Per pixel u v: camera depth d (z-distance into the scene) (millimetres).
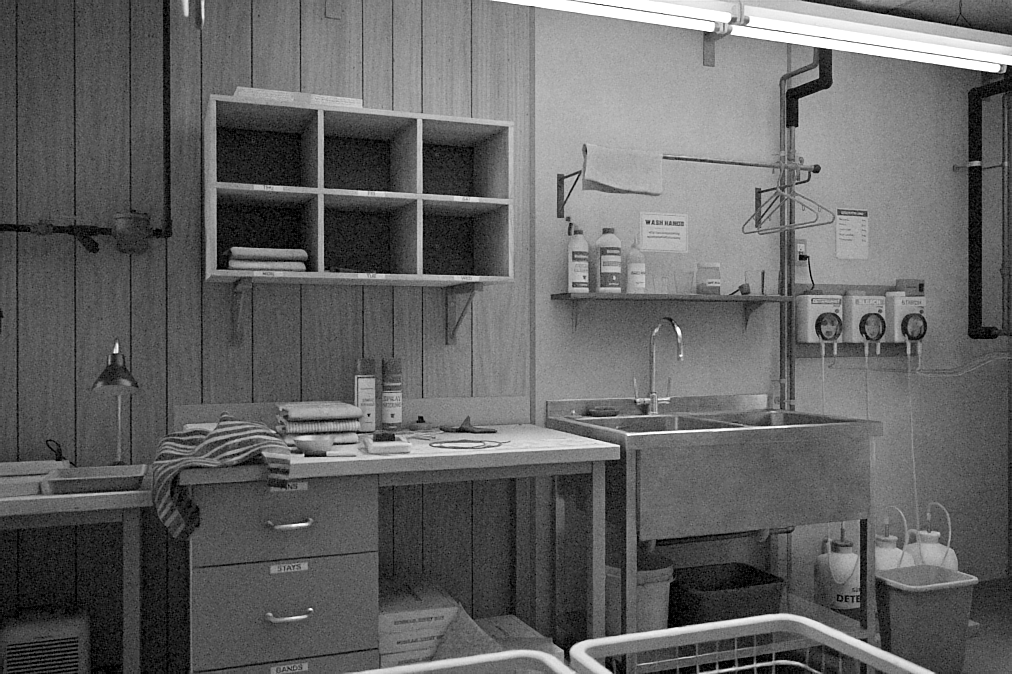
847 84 3699
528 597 3184
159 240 2736
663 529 2706
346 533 2294
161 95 2737
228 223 2800
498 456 2408
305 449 2385
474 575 3109
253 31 2836
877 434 2999
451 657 2497
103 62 2678
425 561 3045
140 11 2715
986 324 3985
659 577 2888
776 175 3570
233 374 2816
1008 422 4031
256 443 2265
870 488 3017
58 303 2636
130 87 2707
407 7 3018
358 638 2306
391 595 2662
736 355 3503
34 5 2611
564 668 1410
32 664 2391
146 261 2723
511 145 2786
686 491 2736
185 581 2681
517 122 3164
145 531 2723
